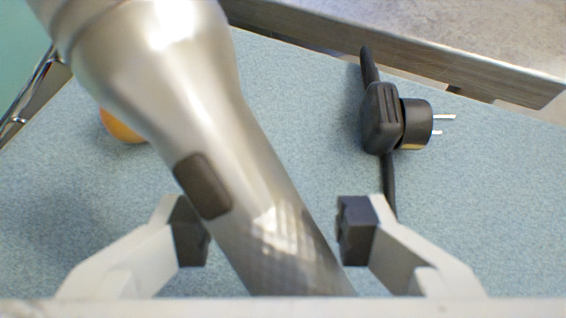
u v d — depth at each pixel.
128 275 0.073
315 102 0.252
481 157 0.232
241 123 0.085
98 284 0.070
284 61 0.273
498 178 0.224
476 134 0.242
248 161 0.084
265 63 0.271
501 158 0.232
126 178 0.215
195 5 0.076
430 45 0.290
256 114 0.244
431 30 0.298
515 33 0.300
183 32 0.073
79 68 0.075
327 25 0.313
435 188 0.219
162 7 0.071
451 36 0.295
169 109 0.077
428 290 0.070
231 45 0.088
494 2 0.322
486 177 0.224
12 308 0.057
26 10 0.263
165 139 0.082
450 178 0.223
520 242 0.202
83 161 0.220
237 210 0.083
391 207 0.203
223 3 0.339
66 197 0.207
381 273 0.095
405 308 0.058
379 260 0.094
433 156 0.231
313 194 0.213
